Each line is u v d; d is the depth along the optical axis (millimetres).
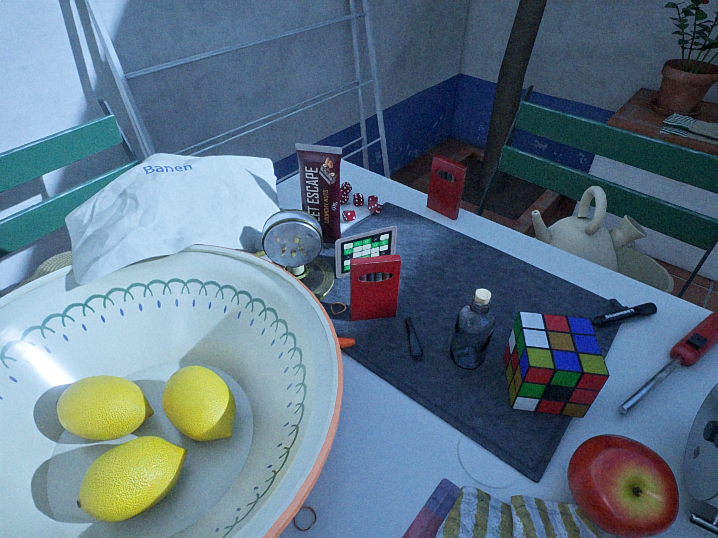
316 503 396
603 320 541
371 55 1596
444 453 431
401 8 1794
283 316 448
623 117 1647
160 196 519
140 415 417
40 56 955
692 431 423
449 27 2120
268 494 315
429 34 2019
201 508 382
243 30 1297
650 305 561
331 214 609
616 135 859
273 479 331
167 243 490
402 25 1845
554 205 1950
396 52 1890
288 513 288
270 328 458
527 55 1624
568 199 2114
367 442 439
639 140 836
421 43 2001
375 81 1641
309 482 303
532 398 446
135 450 364
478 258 647
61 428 434
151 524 372
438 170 701
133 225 490
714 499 345
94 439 407
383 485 408
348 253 589
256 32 1333
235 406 427
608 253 794
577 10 1901
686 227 817
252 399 456
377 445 437
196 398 402
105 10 1011
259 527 289
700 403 474
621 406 456
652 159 835
